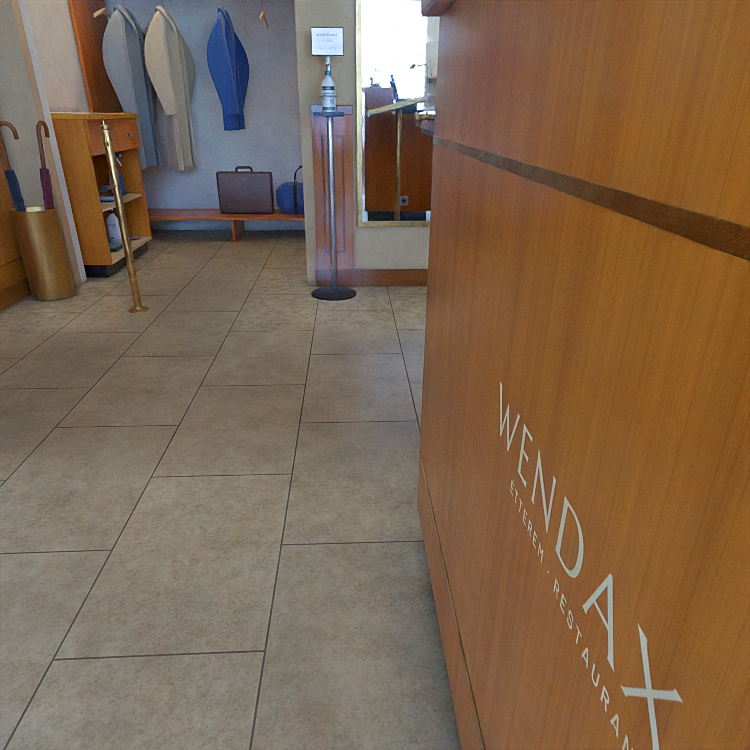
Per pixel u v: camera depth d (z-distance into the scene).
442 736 0.970
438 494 1.043
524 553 0.526
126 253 2.864
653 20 0.295
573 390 0.405
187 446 1.795
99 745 0.956
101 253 3.509
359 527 1.450
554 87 0.435
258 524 1.459
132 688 1.048
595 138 0.364
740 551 0.234
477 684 0.737
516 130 0.533
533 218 0.487
